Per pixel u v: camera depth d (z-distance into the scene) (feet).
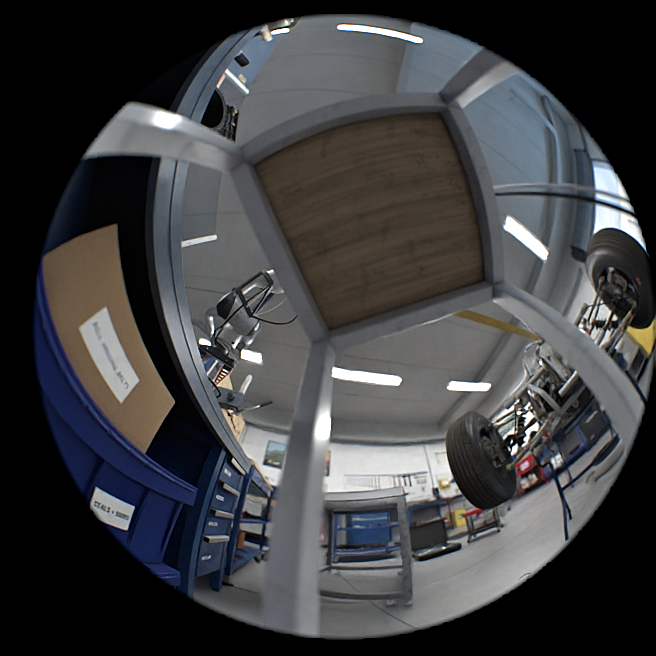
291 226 0.824
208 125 0.835
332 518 3.722
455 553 1.981
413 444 14.468
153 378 0.697
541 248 6.484
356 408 15.213
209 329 8.643
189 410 1.547
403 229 0.825
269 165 0.650
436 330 11.130
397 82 3.469
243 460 2.183
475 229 0.785
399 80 3.058
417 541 3.543
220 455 1.589
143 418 0.556
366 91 4.102
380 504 2.240
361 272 0.946
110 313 0.382
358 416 15.884
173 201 0.571
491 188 0.573
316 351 0.967
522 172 5.162
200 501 0.984
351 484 10.794
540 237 7.164
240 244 8.529
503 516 3.615
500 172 5.680
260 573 1.230
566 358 0.368
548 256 7.700
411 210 0.772
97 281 0.274
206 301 10.212
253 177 0.623
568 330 0.366
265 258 8.995
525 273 8.688
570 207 4.900
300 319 0.975
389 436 15.274
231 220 7.809
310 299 0.967
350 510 3.883
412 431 16.019
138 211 0.526
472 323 10.820
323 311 1.064
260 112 4.576
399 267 0.927
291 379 13.474
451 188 0.687
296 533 0.261
